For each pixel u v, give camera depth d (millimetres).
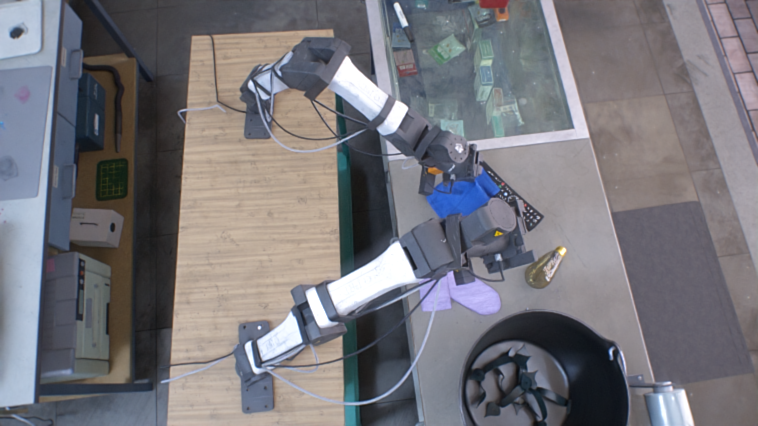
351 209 2177
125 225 2085
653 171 2372
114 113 2234
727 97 2486
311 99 1068
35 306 1393
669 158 2392
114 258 2045
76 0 2650
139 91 2492
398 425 2051
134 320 2009
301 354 1204
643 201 2329
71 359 1687
